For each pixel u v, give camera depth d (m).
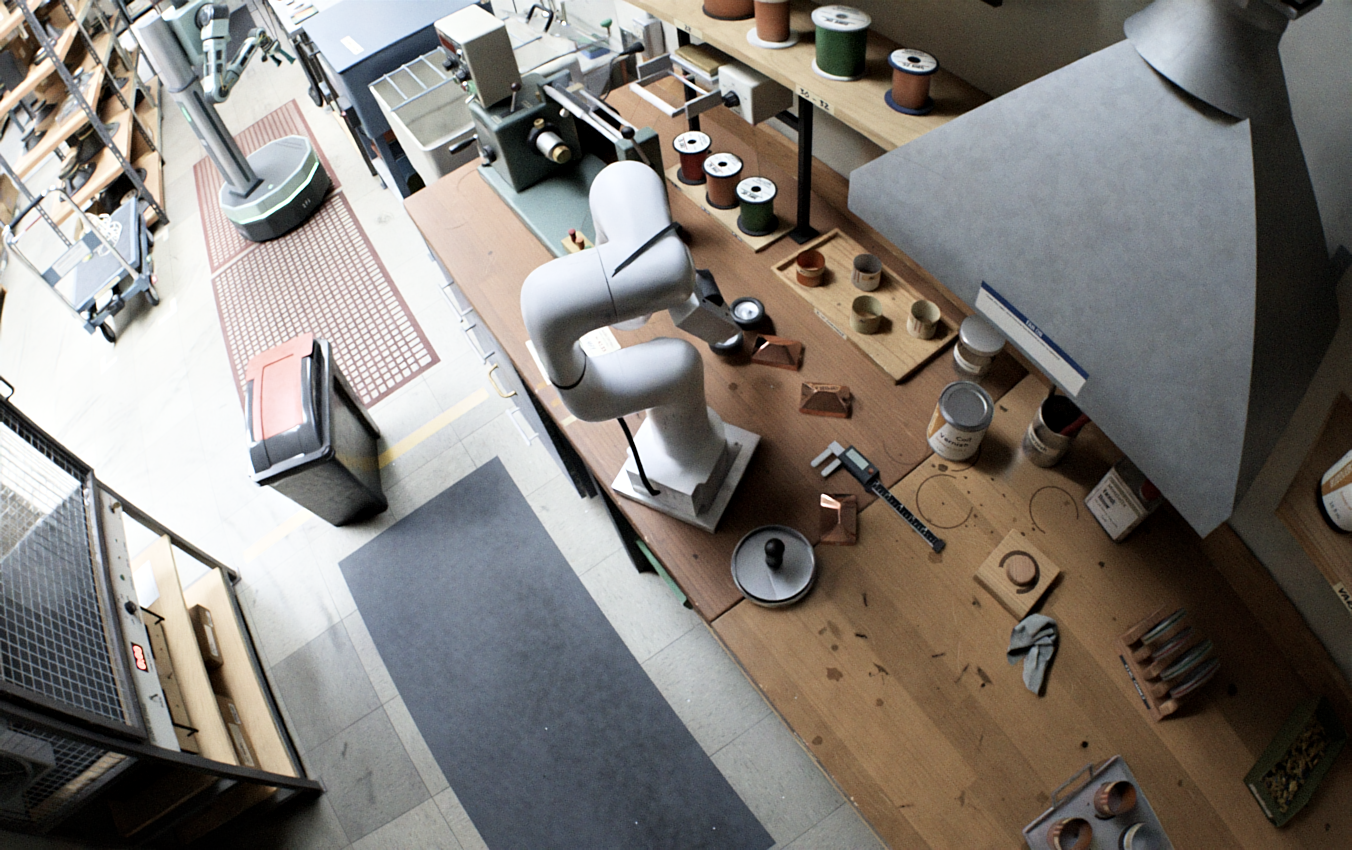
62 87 2.822
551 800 1.651
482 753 1.727
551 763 1.701
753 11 0.982
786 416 1.135
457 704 1.800
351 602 1.979
